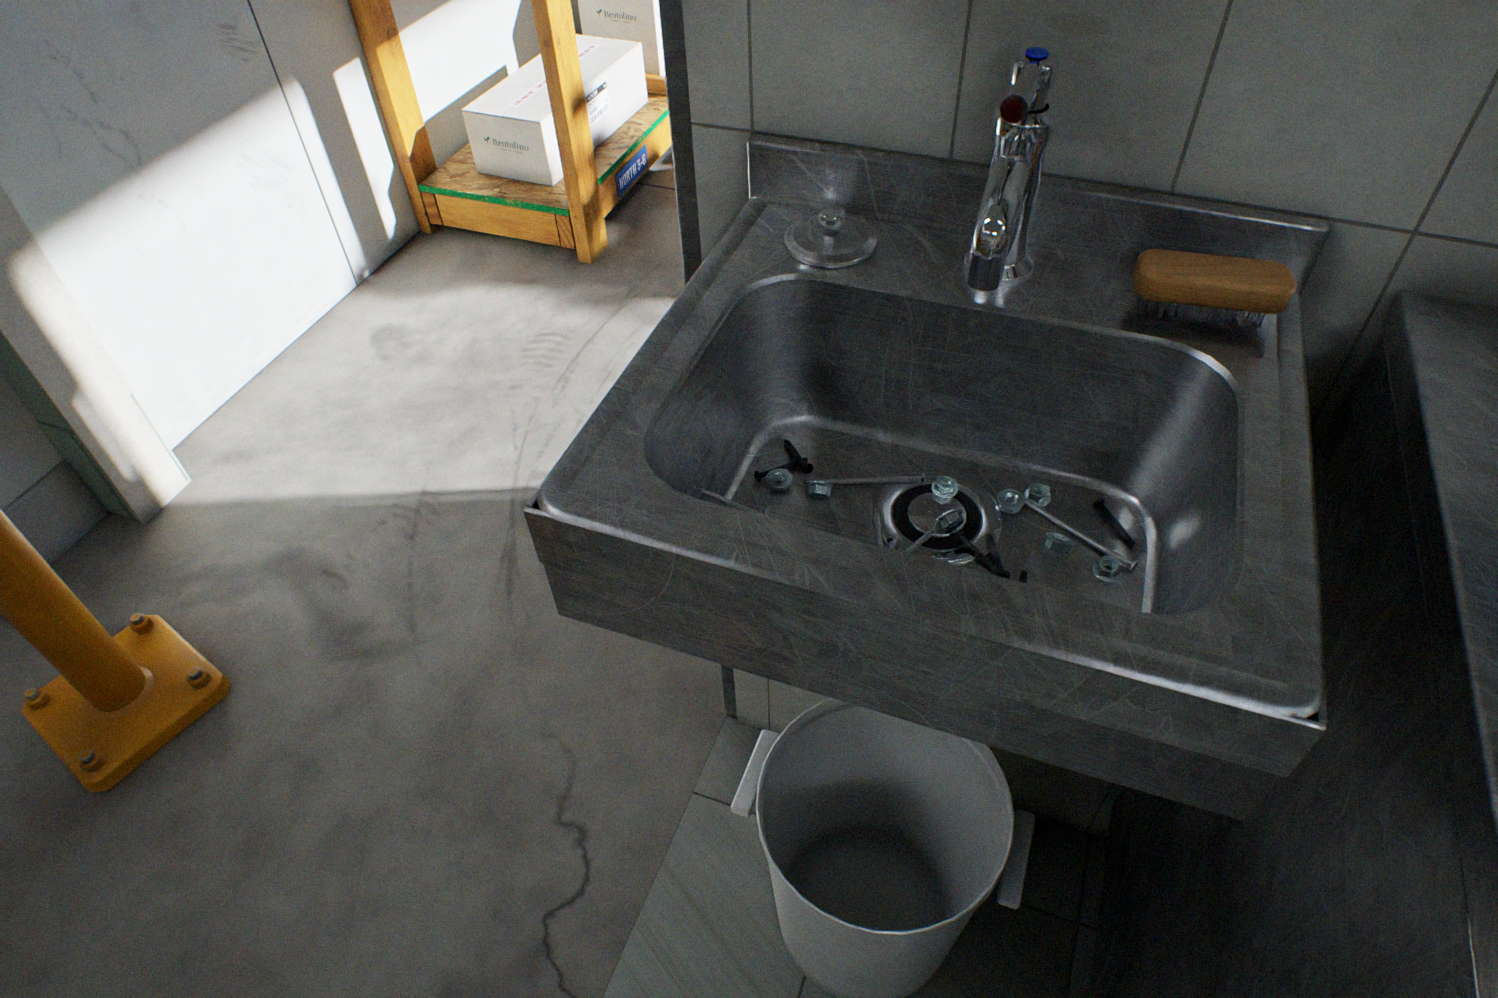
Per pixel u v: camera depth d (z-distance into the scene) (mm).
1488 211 550
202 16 1635
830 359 680
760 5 623
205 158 1714
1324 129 552
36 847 1247
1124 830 1038
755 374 676
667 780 1297
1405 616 482
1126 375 604
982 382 646
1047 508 649
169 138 1635
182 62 1621
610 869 1212
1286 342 574
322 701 1400
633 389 560
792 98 661
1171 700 416
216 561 1600
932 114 634
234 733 1365
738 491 669
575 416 1836
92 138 1503
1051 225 644
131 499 1627
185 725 1367
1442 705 418
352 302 2136
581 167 2055
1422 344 559
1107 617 436
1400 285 599
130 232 1609
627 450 525
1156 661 417
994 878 893
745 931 1153
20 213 1424
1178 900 760
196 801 1291
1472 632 414
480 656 1449
